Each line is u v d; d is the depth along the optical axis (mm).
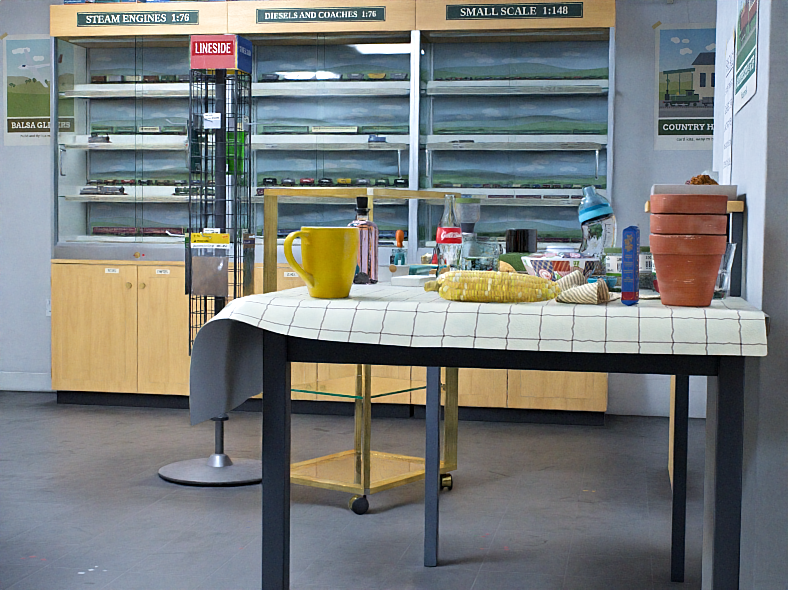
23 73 6529
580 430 5568
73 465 4637
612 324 1665
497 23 5639
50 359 6587
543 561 3393
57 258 6094
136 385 6052
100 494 4153
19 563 3311
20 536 3592
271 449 1817
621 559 3423
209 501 4069
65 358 6111
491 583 3180
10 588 3086
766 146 1830
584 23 5567
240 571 3261
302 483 4025
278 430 1813
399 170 5734
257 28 5847
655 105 5941
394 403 5839
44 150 6532
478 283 1812
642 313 1675
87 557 3378
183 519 3820
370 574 3248
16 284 6601
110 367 6070
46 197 6543
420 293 2043
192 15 5902
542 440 5297
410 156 5744
